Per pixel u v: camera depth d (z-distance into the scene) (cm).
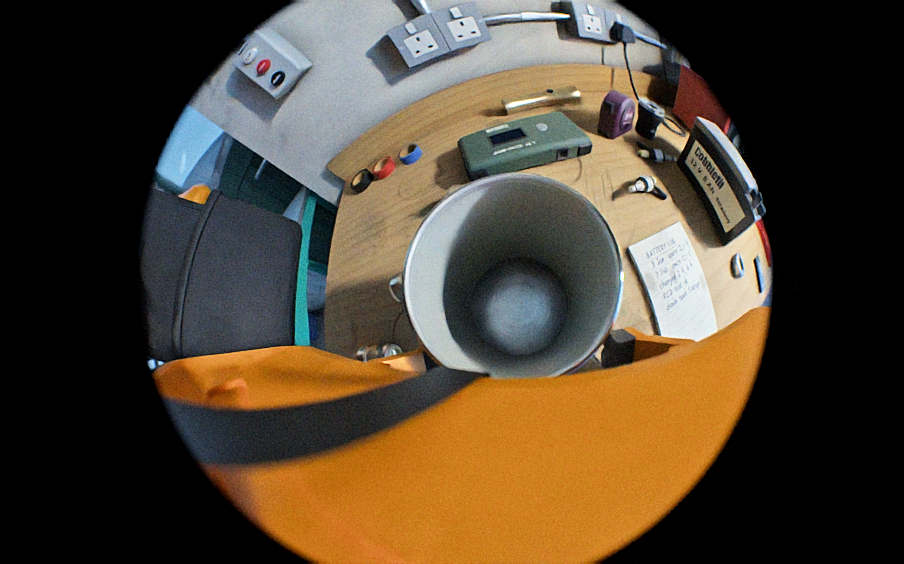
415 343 20.1
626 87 14.8
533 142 17.5
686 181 10.4
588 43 9.7
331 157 33.9
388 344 18.7
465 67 20.6
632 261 13.5
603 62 12.7
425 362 8.0
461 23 10.6
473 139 21.1
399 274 19.6
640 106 10.4
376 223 28.3
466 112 28.4
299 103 18.0
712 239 7.8
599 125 16.8
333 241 32.7
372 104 25.1
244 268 8.0
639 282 12.8
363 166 36.5
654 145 13.4
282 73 8.3
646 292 12.1
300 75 11.8
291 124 21.3
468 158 20.4
